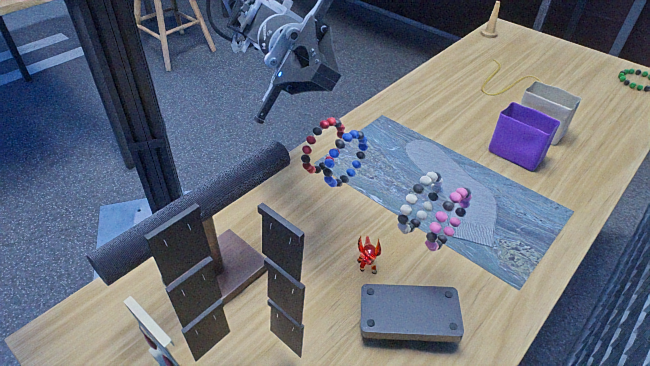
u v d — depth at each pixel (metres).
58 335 0.574
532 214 0.738
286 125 2.145
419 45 2.744
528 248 0.687
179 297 0.436
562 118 0.826
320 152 0.841
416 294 0.582
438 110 0.946
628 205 1.808
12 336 0.572
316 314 0.602
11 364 1.305
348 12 3.063
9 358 1.317
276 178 0.789
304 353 0.563
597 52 1.141
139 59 0.687
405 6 2.921
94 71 1.586
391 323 0.554
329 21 2.958
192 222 0.398
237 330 0.584
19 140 2.028
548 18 2.378
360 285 0.636
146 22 2.898
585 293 1.511
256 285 0.633
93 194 1.797
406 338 0.552
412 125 0.906
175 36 2.768
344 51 2.673
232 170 0.557
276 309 0.491
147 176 0.849
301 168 0.808
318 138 0.871
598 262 1.604
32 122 2.125
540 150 0.778
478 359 0.562
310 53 0.450
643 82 1.041
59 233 1.652
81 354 0.557
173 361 0.323
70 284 1.499
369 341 0.576
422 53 2.673
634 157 0.848
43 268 1.542
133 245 0.477
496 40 1.177
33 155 1.957
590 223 0.727
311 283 0.637
